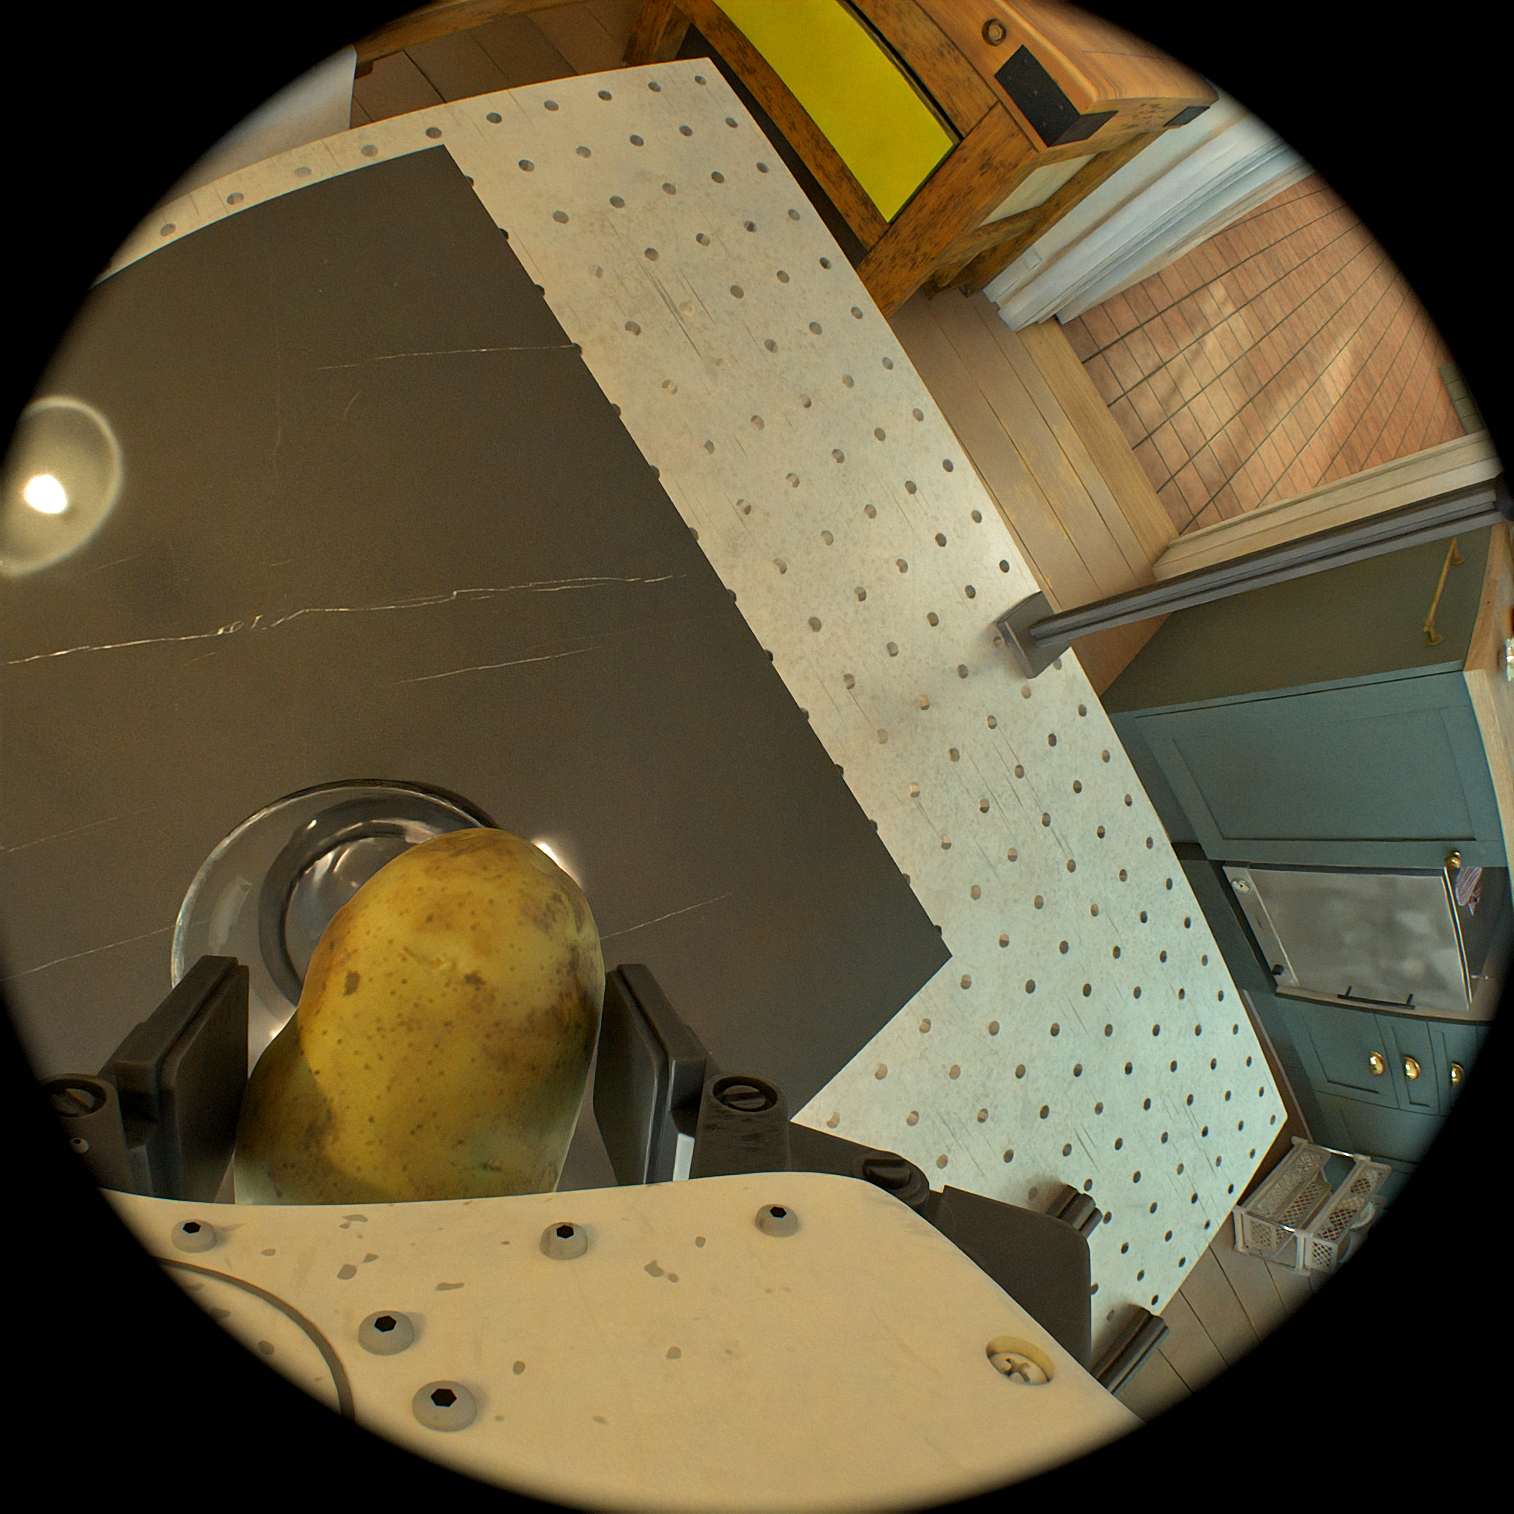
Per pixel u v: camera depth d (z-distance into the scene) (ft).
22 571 1.063
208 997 0.304
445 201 1.455
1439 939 4.259
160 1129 0.237
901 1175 0.279
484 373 1.461
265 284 1.285
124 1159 0.187
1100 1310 1.927
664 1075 0.323
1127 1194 2.005
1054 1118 1.905
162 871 1.134
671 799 1.536
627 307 1.624
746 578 1.678
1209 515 7.014
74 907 1.062
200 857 1.163
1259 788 4.869
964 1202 0.283
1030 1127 1.866
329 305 1.337
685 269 1.700
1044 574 5.844
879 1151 0.296
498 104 1.536
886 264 4.347
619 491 1.560
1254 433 7.675
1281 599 5.282
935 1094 1.748
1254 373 7.898
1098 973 2.023
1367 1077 5.488
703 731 1.583
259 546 1.252
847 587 1.794
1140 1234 2.019
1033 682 2.026
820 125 3.978
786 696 1.679
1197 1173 2.153
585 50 4.608
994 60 3.007
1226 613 5.734
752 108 5.168
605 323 1.597
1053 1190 1.882
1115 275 5.666
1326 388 8.843
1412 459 4.505
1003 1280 0.236
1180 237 5.068
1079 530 6.094
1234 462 7.378
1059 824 2.012
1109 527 6.276
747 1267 0.172
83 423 1.123
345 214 1.361
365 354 1.361
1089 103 2.853
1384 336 10.635
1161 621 6.447
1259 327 8.167
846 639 1.777
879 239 4.278
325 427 1.319
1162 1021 2.126
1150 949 2.129
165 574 1.179
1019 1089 1.861
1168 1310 5.756
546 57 4.472
